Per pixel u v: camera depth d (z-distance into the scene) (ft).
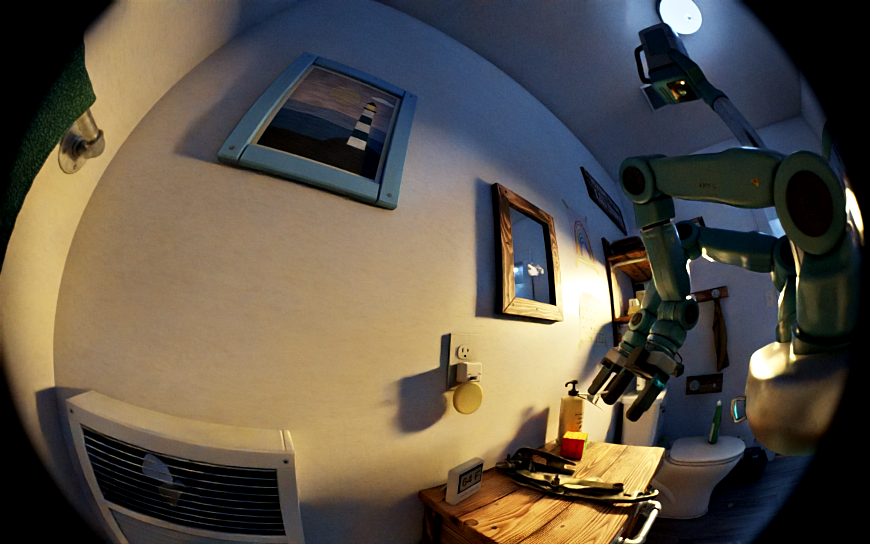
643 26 1.592
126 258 0.632
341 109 1.398
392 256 1.413
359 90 1.519
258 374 0.904
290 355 1.005
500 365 1.689
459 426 1.391
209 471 0.608
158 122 0.725
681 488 1.535
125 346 0.566
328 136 1.308
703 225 3.795
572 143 4.355
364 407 1.125
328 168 1.237
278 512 0.693
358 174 1.371
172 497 0.339
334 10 1.642
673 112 3.115
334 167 1.294
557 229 2.664
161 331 0.695
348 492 0.932
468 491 1.045
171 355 0.699
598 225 3.723
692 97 0.883
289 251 1.106
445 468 1.261
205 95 0.898
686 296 1.041
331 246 1.230
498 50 3.063
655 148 4.362
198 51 0.736
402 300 1.386
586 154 4.839
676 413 3.461
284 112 1.169
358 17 1.817
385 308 1.320
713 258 1.265
